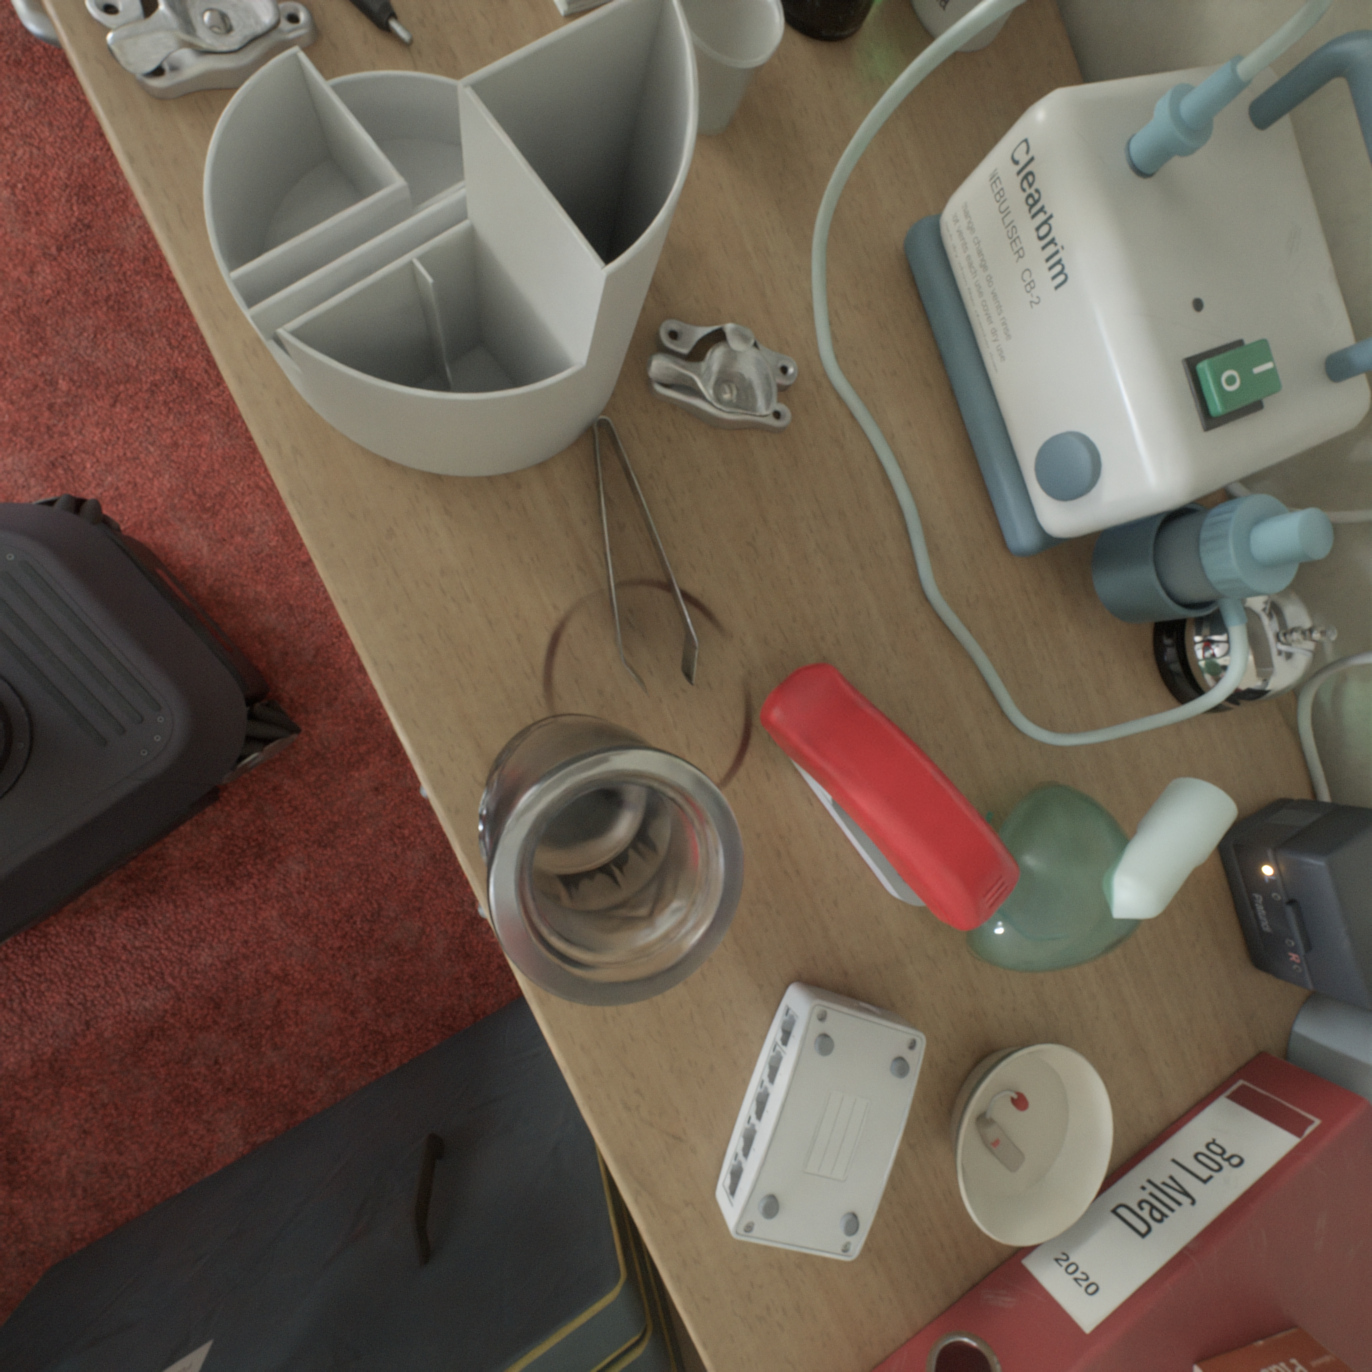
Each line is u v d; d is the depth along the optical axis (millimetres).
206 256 238
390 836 1026
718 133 301
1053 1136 332
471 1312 538
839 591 312
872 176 326
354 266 204
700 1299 280
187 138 238
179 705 782
